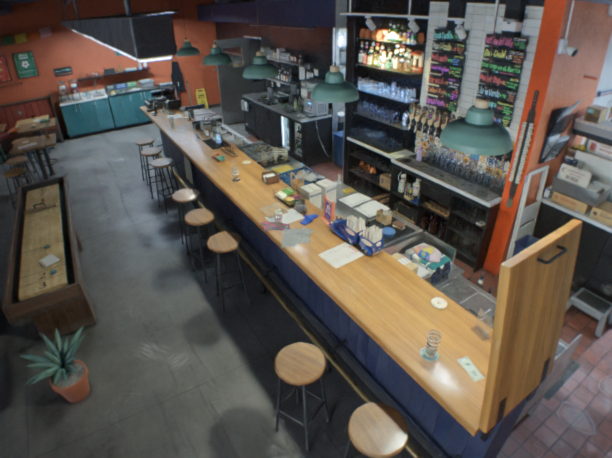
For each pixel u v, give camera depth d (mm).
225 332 3662
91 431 2756
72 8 8323
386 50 5046
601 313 3374
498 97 3773
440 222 5075
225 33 9872
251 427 2815
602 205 3572
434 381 1924
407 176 5279
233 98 9495
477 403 1800
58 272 3240
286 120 7432
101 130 9462
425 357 2058
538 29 3306
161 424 2829
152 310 3930
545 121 3418
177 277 4402
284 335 3619
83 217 5685
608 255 3517
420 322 2289
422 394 2478
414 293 2516
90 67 9102
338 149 6945
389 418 2074
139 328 3709
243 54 9123
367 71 5479
